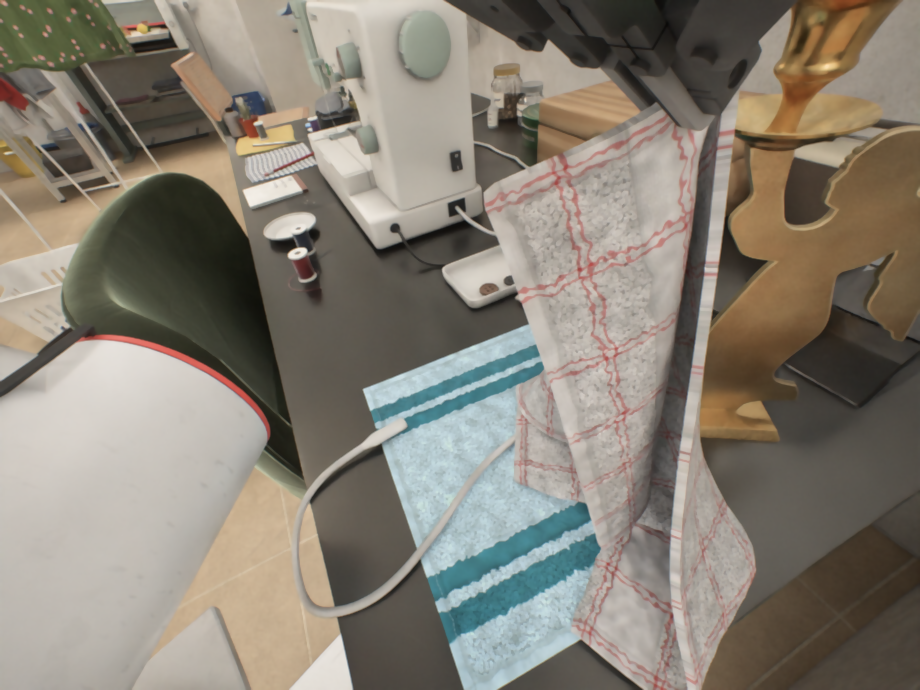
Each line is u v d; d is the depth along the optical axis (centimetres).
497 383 39.6
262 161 98.9
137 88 373.4
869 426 32.8
